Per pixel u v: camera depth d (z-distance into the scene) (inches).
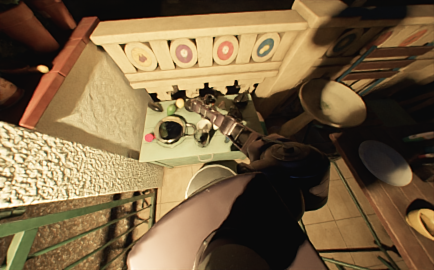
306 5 21.10
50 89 13.58
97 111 20.23
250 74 30.38
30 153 11.59
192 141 29.07
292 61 26.94
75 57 16.78
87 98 18.66
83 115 17.75
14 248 10.93
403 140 20.36
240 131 13.75
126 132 27.26
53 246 13.68
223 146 28.48
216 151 27.93
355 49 28.43
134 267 3.72
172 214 4.36
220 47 24.55
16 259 10.83
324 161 5.90
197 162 42.17
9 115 11.54
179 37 20.51
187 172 45.61
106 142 21.40
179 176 44.97
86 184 16.70
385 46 28.54
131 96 30.55
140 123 33.63
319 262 3.77
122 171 24.02
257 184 4.80
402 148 19.87
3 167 9.90
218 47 24.50
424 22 22.75
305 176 5.54
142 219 38.97
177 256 3.84
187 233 4.10
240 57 26.98
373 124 33.94
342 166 46.49
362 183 17.55
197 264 3.71
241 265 2.51
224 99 35.00
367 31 24.74
